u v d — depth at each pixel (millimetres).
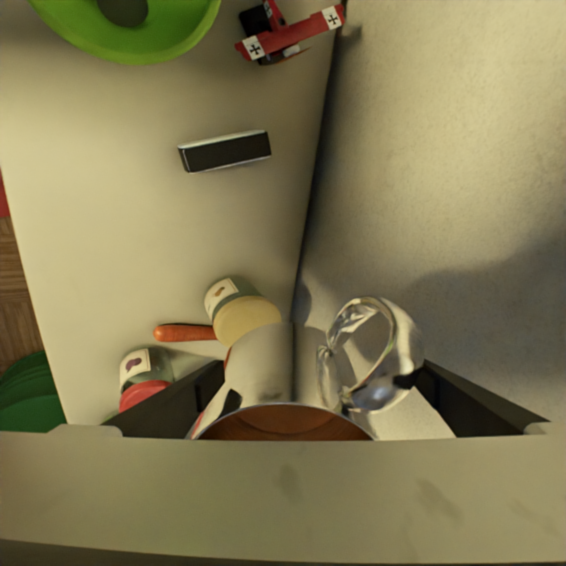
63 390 465
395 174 330
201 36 247
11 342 1279
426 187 296
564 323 203
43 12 207
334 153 424
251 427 229
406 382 108
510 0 209
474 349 265
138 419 78
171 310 467
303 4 340
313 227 491
